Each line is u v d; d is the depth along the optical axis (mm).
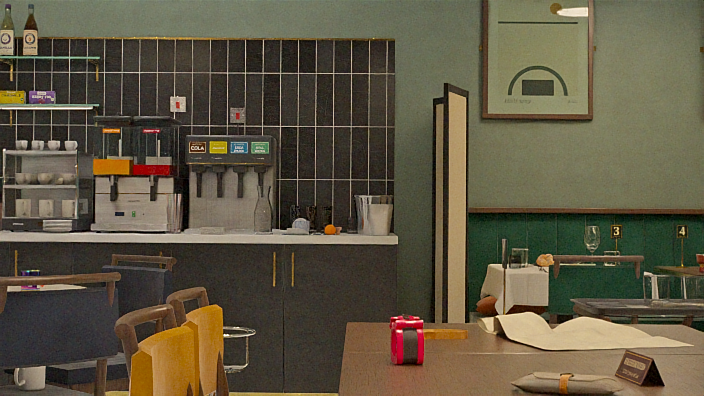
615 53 6434
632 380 1899
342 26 6452
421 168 6438
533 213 6393
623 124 6429
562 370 2042
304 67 6446
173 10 6463
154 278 4327
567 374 1779
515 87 6424
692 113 6426
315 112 6442
